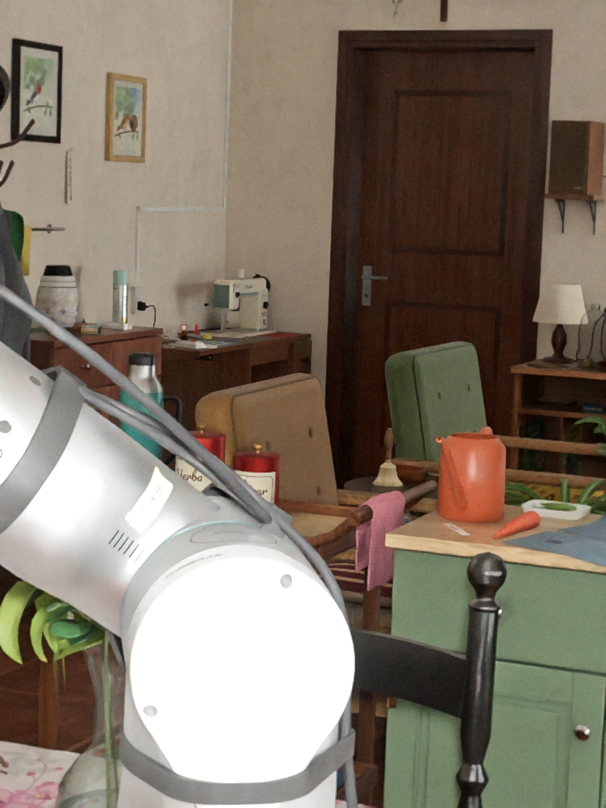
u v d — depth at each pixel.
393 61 7.612
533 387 7.150
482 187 7.506
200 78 7.493
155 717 0.884
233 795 0.894
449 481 3.114
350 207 7.625
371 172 7.703
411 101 7.596
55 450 0.946
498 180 7.474
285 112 7.676
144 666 0.880
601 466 7.242
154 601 0.887
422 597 2.980
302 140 7.657
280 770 0.897
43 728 3.326
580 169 6.968
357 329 7.804
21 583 1.551
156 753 0.910
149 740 0.912
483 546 2.911
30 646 5.149
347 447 7.825
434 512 3.192
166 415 0.895
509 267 7.492
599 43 7.090
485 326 7.562
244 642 0.884
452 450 3.105
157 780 0.904
